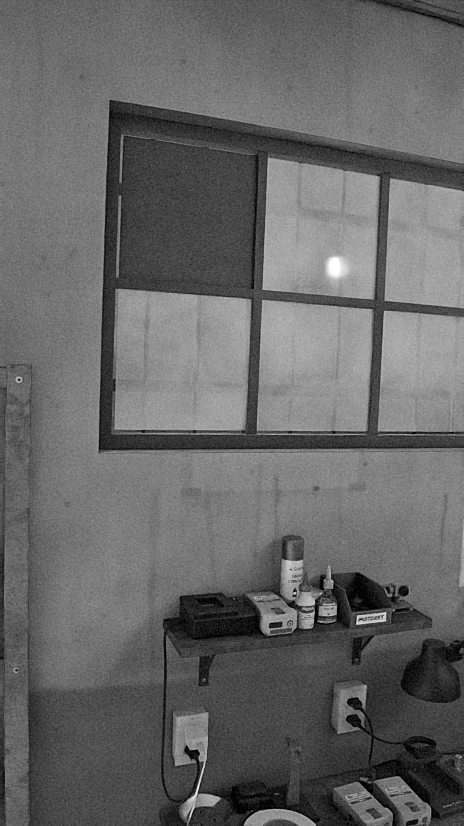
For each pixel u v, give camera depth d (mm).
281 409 3098
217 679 1453
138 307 2830
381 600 1448
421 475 1598
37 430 1281
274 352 3064
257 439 1500
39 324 1267
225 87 1357
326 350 3156
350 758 1593
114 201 1350
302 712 1535
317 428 3171
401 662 1622
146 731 1405
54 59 1237
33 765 1326
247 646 1297
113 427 2832
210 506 1416
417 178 1602
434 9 1480
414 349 3327
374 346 1595
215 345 2962
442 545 1637
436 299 3351
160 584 1391
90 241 1288
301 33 1406
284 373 3089
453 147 1561
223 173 1440
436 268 3337
